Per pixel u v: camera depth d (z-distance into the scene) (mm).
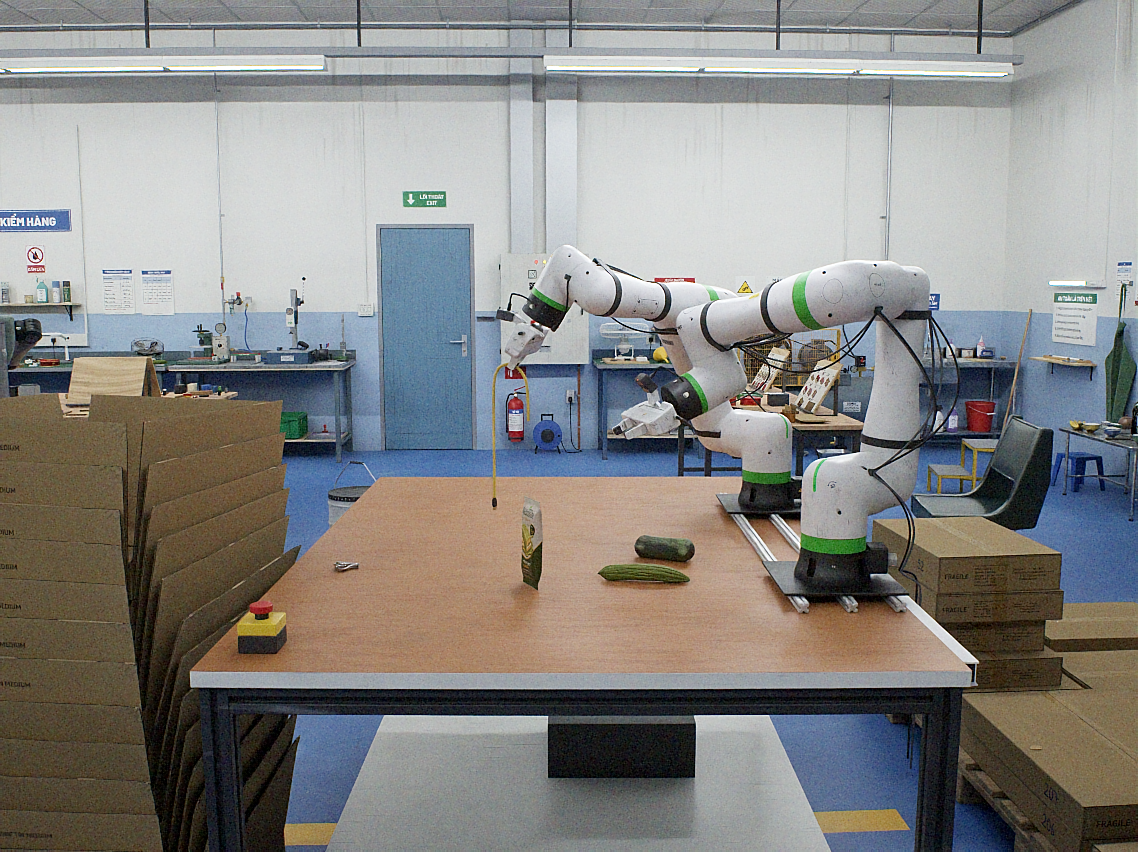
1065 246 8822
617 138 9660
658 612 2061
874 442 2246
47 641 2026
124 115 9441
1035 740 2844
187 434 2193
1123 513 7117
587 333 9635
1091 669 3560
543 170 9670
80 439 2013
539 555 2203
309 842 2929
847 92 9693
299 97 9489
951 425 9714
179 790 2099
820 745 3551
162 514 2066
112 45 9356
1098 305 8318
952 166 9825
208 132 9494
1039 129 9234
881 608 2078
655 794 2721
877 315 2114
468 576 2318
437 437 9957
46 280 9604
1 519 2018
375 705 1759
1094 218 8356
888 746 3537
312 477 8554
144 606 2059
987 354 10060
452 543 2615
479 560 2453
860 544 2153
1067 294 8786
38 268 9578
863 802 3152
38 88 9376
